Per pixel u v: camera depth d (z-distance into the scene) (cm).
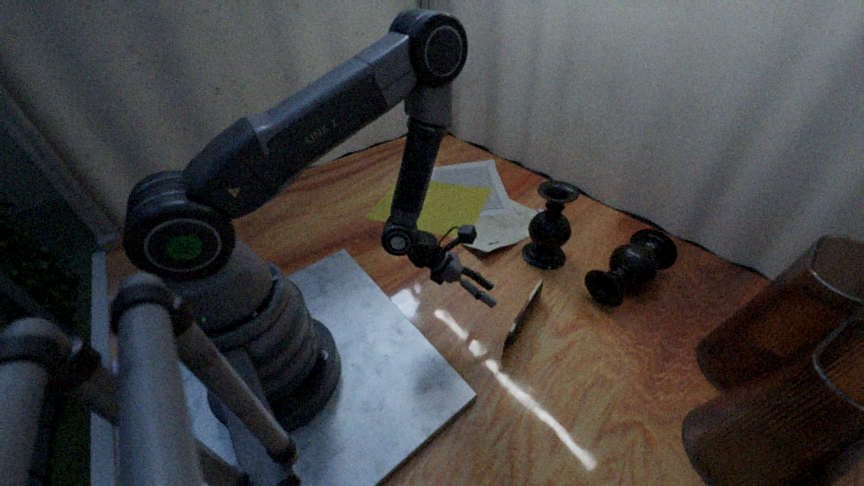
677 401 55.2
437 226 93.7
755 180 69.9
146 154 91.3
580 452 50.0
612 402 55.5
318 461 48.7
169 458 8.9
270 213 101.5
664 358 61.2
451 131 143.3
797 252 69.1
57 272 176.1
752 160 69.6
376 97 39.3
